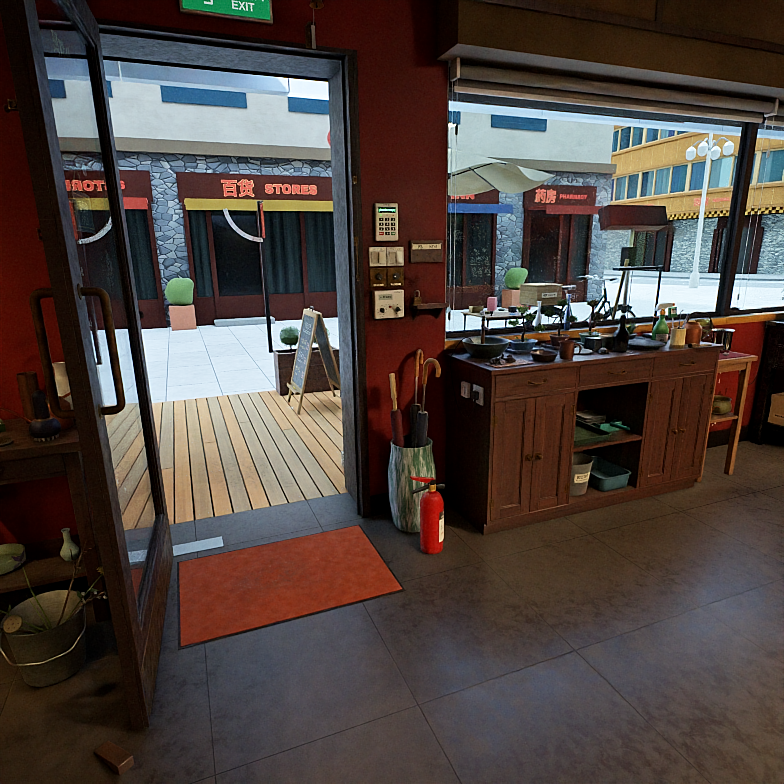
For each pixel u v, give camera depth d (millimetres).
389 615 2039
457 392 2674
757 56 2757
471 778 1403
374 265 2471
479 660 1807
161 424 4501
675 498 2949
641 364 2666
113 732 1557
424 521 2410
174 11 1962
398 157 2398
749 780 1385
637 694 1658
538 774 1411
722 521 2694
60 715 1618
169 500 3031
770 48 2761
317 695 1675
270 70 2392
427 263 2575
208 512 2881
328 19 2157
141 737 1539
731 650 1832
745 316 3493
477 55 2308
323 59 2234
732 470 3236
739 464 3394
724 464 3398
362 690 1691
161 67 3814
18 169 1907
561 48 2347
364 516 2789
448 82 2399
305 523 2745
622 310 3990
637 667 1765
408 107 2361
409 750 1485
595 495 2806
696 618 1993
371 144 2341
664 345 2717
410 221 2492
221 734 1545
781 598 2098
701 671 1744
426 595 2153
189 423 4418
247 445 3893
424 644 1885
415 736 1528
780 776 1394
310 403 4947
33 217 1957
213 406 4905
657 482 2925
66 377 2035
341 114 2442
